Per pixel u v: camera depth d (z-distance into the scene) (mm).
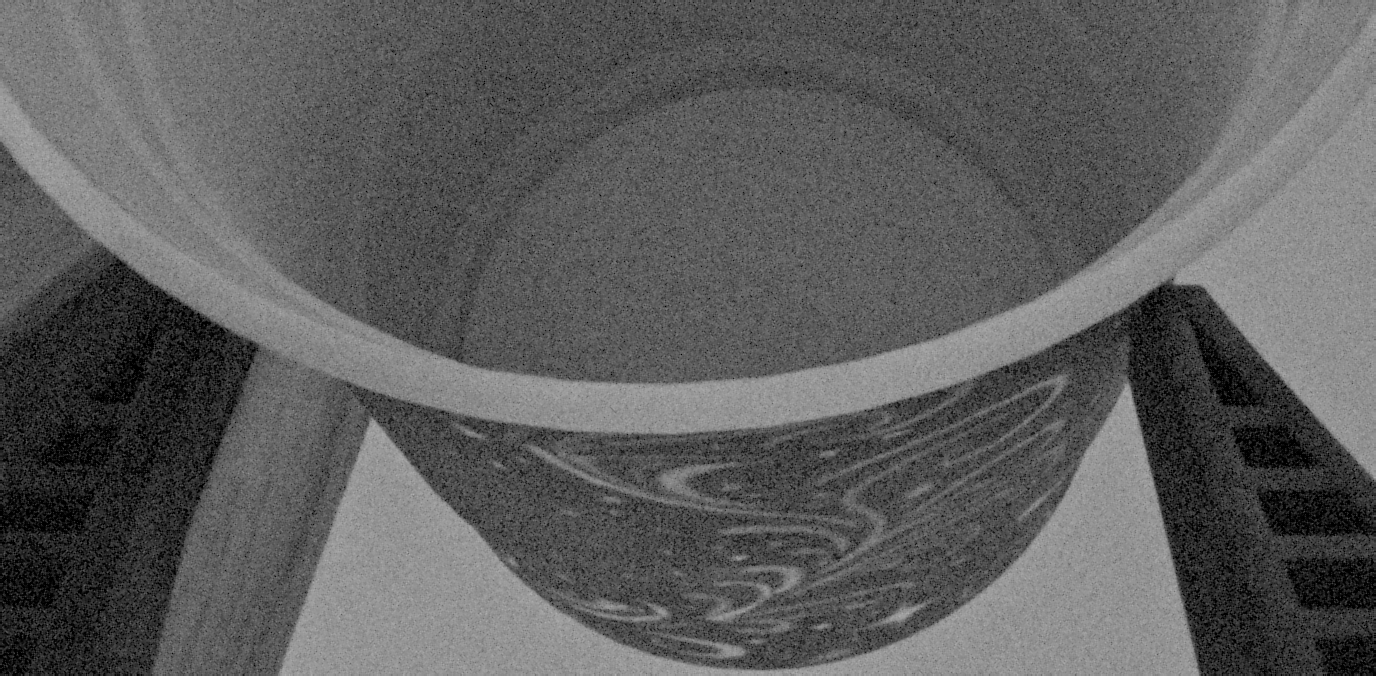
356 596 373
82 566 156
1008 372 173
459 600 372
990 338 149
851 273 266
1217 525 163
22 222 953
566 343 265
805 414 149
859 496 193
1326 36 161
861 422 171
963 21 253
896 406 170
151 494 167
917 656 365
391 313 245
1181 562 174
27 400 1353
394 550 377
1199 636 168
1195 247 150
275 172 216
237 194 199
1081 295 149
